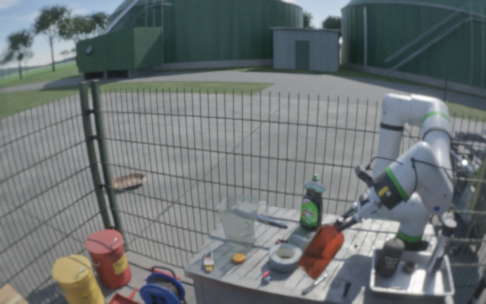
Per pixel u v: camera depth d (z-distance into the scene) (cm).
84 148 512.7
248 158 457.8
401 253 95.3
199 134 578.5
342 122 659.3
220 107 812.2
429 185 65.6
